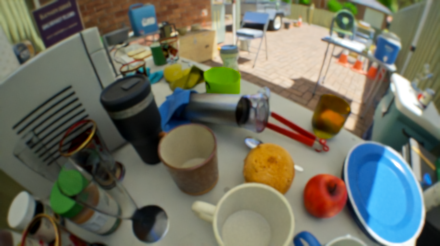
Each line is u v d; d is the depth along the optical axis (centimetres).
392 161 24.0
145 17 145.6
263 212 21.4
